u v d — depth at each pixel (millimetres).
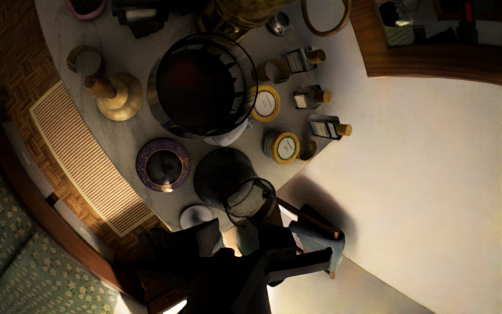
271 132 397
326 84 444
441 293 319
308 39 396
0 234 262
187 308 80
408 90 263
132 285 903
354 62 335
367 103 370
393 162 386
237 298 74
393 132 346
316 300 825
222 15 181
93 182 930
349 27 289
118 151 276
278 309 873
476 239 186
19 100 569
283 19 363
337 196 709
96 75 128
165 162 278
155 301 832
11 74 484
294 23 393
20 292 269
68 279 471
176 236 139
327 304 772
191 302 82
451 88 178
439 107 217
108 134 262
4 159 405
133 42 246
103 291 615
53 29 163
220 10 178
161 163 275
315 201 913
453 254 265
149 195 316
